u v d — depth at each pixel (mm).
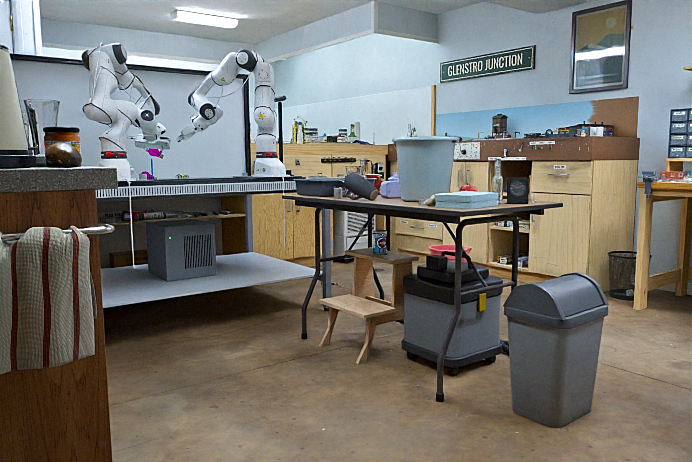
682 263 3747
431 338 2466
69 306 961
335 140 6727
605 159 3751
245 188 3013
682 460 1729
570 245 3840
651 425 1958
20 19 3601
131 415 2062
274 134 3237
